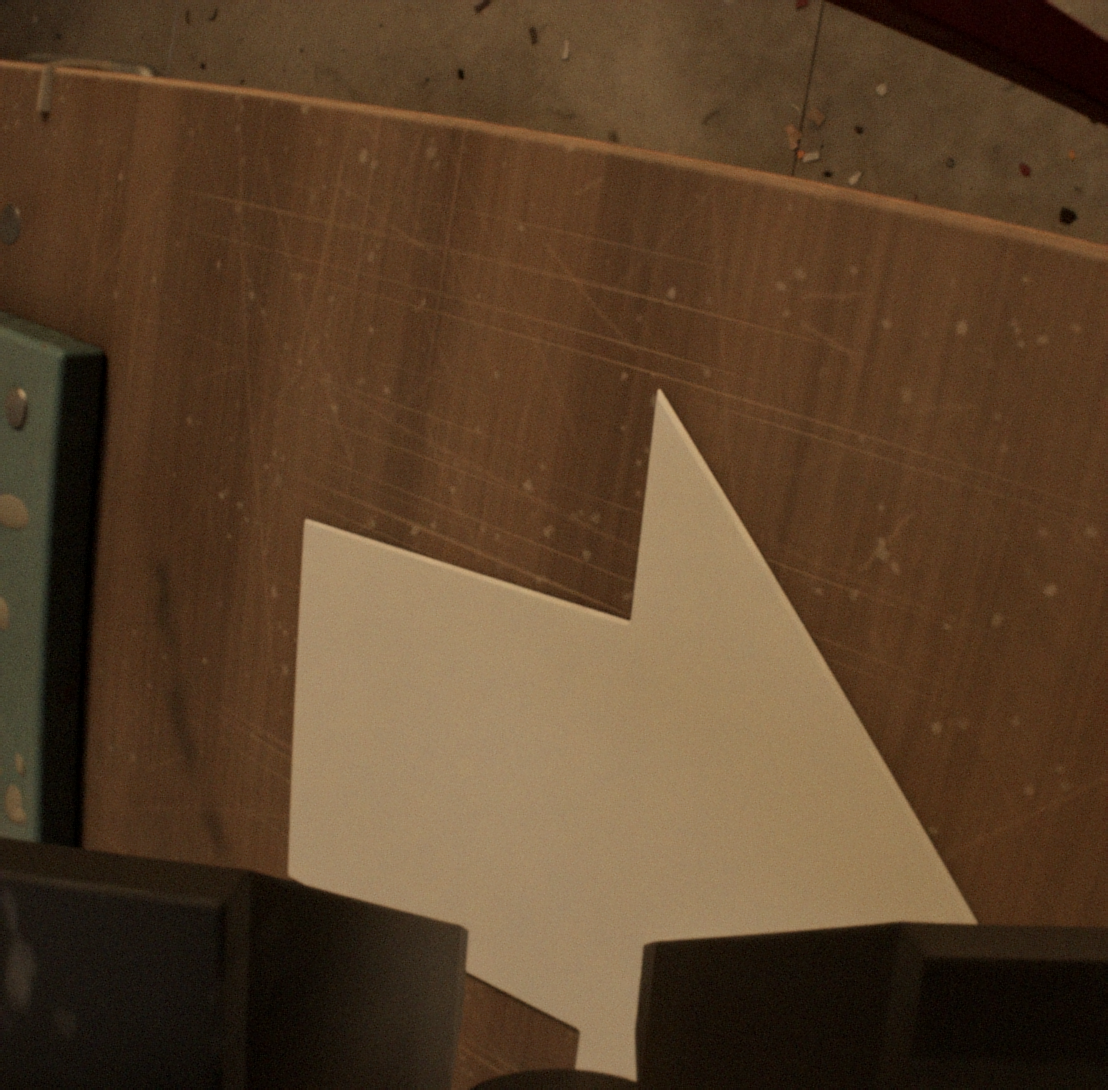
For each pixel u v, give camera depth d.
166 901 0.069
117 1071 0.069
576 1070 0.053
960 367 0.171
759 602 0.192
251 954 0.075
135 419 0.276
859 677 0.185
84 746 0.303
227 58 1.446
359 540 0.238
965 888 0.178
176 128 0.259
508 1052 0.233
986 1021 0.069
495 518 0.221
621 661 0.207
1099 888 0.167
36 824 0.300
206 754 0.275
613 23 1.143
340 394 0.239
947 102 0.976
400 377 0.230
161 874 0.072
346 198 0.233
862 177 1.025
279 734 0.260
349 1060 0.096
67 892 0.069
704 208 0.191
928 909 0.181
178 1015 0.069
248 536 0.258
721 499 0.194
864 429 0.180
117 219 0.274
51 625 0.288
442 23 1.257
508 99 1.220
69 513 0.284
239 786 0.269
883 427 0.179
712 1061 0.108
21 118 0.293
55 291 0.290
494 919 0.230
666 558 0.200
